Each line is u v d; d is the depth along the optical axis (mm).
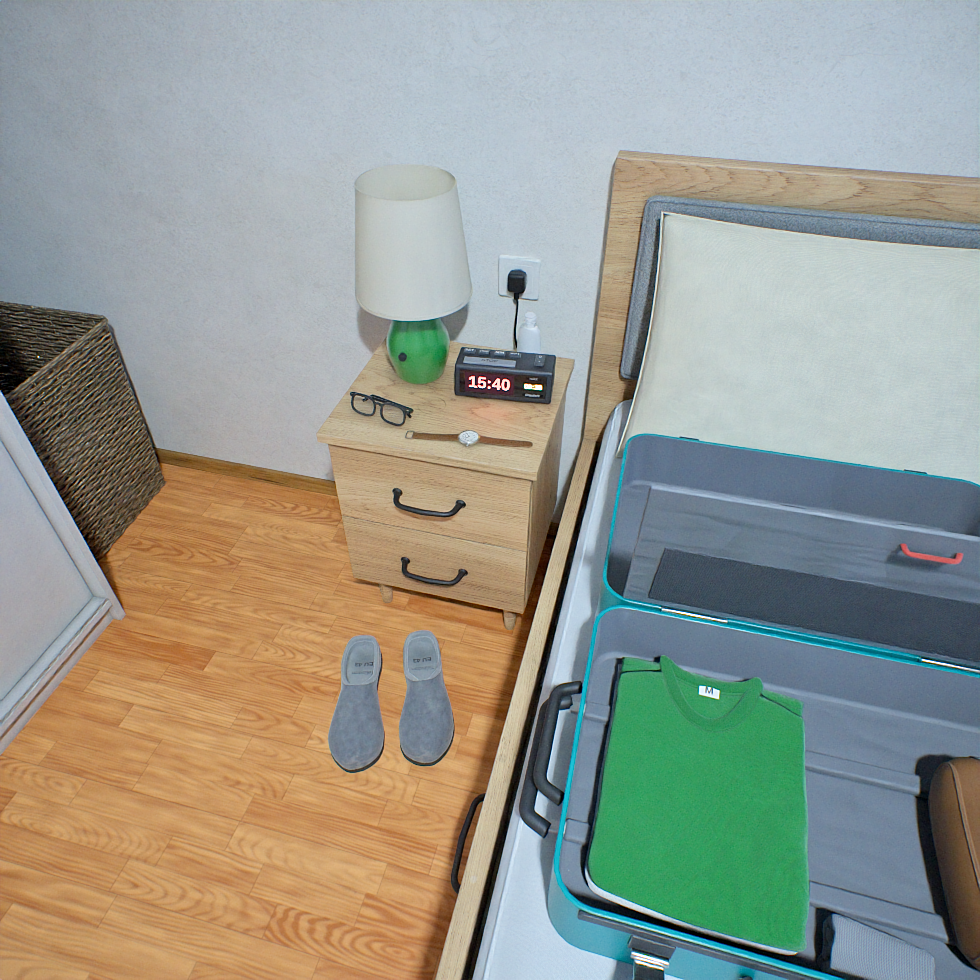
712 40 1109
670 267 1170
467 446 1289
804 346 1107
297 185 1441
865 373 1096
